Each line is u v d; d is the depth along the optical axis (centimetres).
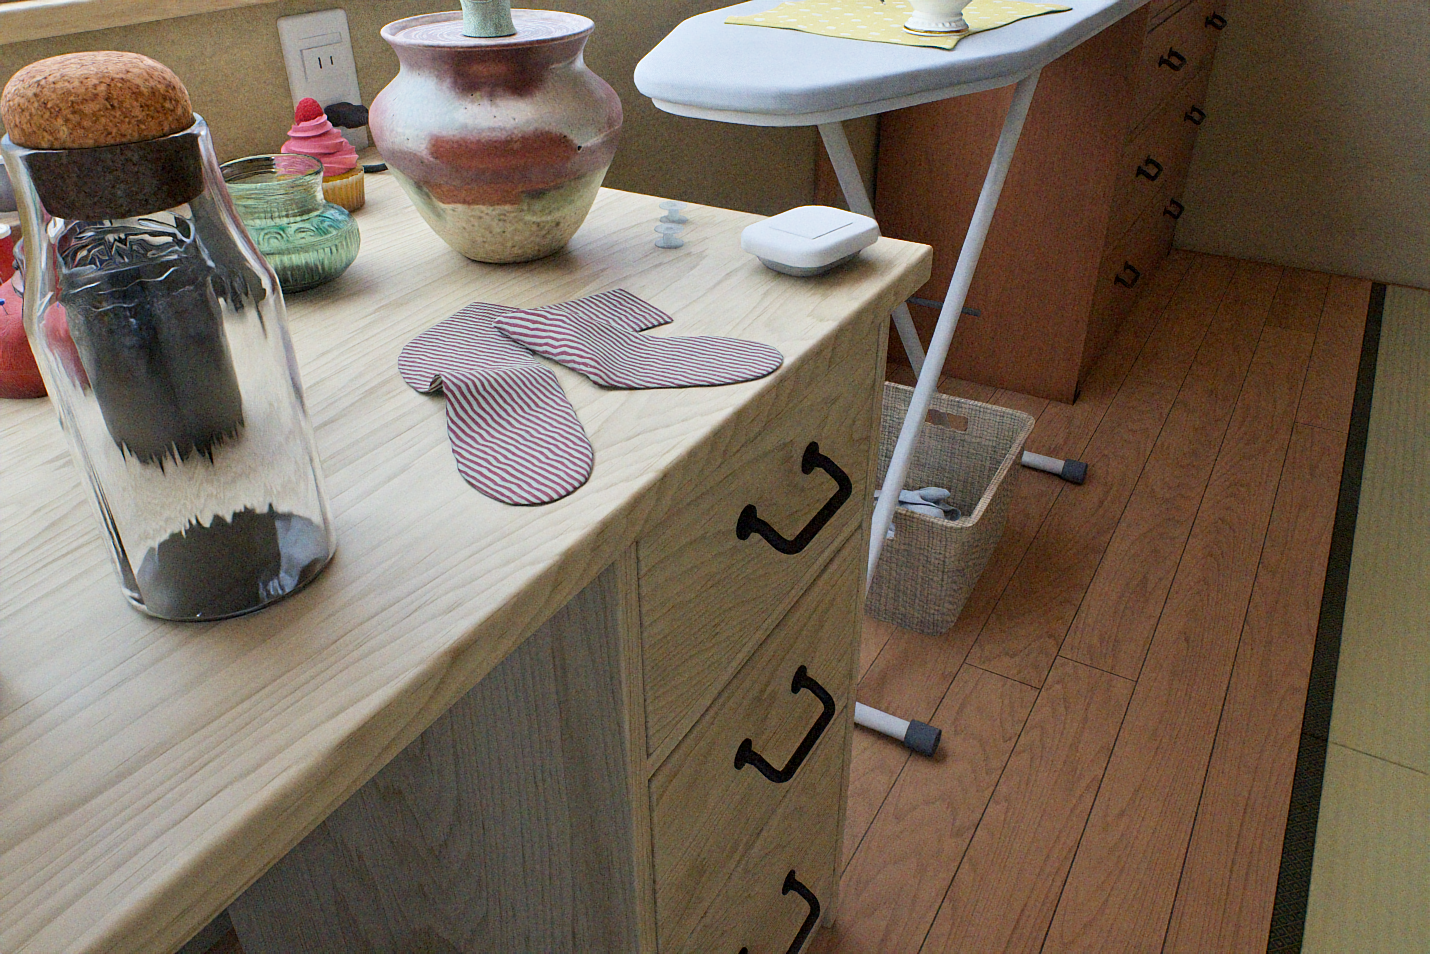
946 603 144.4
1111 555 163.9
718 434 51.5
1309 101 250.9
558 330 56.9
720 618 62.8
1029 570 160.7
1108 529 169.9
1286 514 173.3
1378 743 130.3
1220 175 267.7
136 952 28.8
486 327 60.9
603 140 65.7
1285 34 247.3
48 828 30.9
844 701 91.7
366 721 34.7
